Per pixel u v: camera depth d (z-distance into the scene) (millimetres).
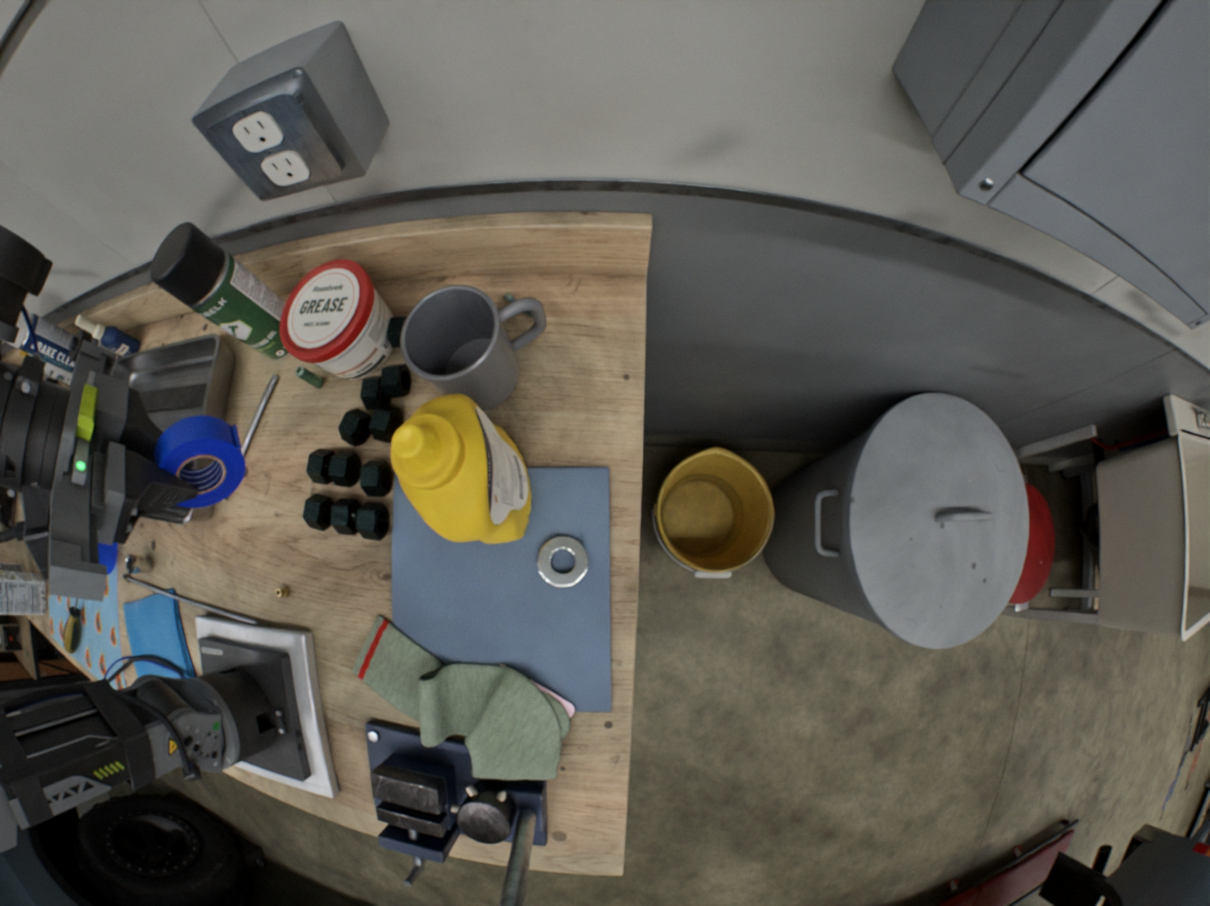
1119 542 639
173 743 189
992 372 602
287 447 409
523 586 382
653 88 235
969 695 1164
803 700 1185
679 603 1246
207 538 388
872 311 492
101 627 352
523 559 387
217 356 385
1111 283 288
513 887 205
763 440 1194
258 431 412
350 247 373
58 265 246
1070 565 1243
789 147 273
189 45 115
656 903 1036
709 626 1233
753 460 1323
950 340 527
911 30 145
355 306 350
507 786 329
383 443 410
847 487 699
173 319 445
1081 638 1177
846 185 300
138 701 178
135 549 381
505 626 375
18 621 651
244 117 156
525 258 415
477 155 296
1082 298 336
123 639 354
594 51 206
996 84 104
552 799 347
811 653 1214
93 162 152
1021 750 1096
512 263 423
